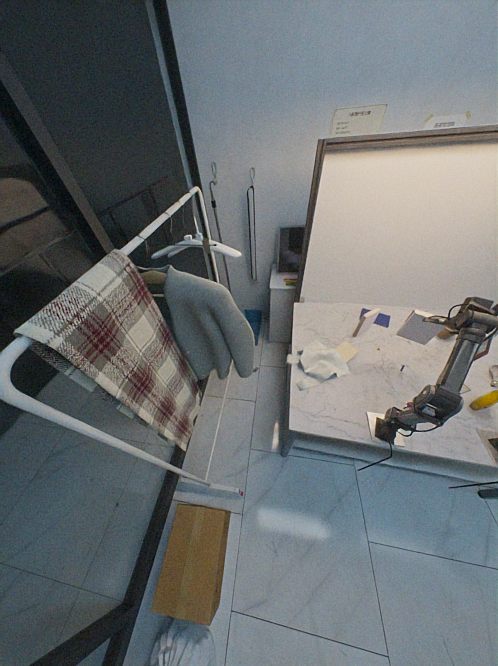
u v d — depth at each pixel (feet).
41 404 1.108
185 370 2.748
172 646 3.046
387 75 3.535
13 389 0.983
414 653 3.210
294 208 5.288
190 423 2.994
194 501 4.682
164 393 2.204
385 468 4.825
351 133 4.115
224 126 4.334
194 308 2.189
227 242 6.265
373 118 3.921
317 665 3.204
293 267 5.883
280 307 6.180
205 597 3.180
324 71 3.606
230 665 3.261
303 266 4.504
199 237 3.098
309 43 3.417
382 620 3.434
